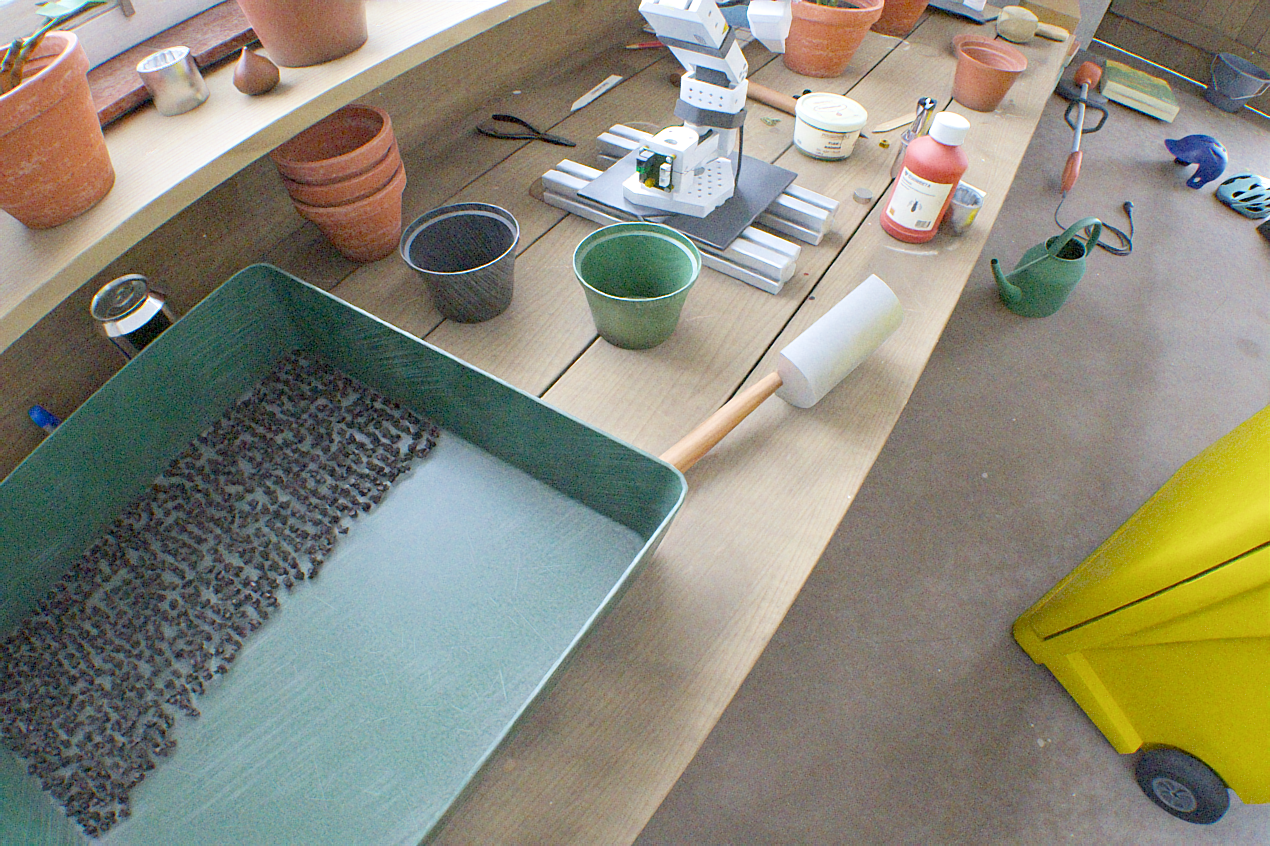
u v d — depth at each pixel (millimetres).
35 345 470
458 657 435
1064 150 2320
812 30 793
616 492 458
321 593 455
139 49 478
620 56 892
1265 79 2563
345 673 425
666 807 1110
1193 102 2763
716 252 629
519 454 494
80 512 444
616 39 926
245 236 618
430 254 585
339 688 419
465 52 723
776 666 1258
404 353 472
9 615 411
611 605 396
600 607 352
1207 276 1952
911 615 1315
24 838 299
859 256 661
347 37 471
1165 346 1753
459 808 374
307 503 483
